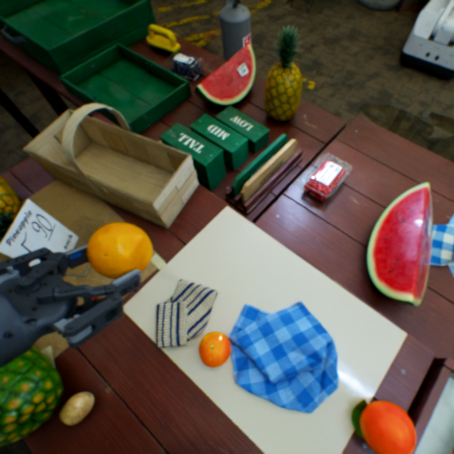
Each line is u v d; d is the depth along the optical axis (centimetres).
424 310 58.6
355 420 44.4
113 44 104.6
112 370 48.3
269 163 71.1
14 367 39.4
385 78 227.7
